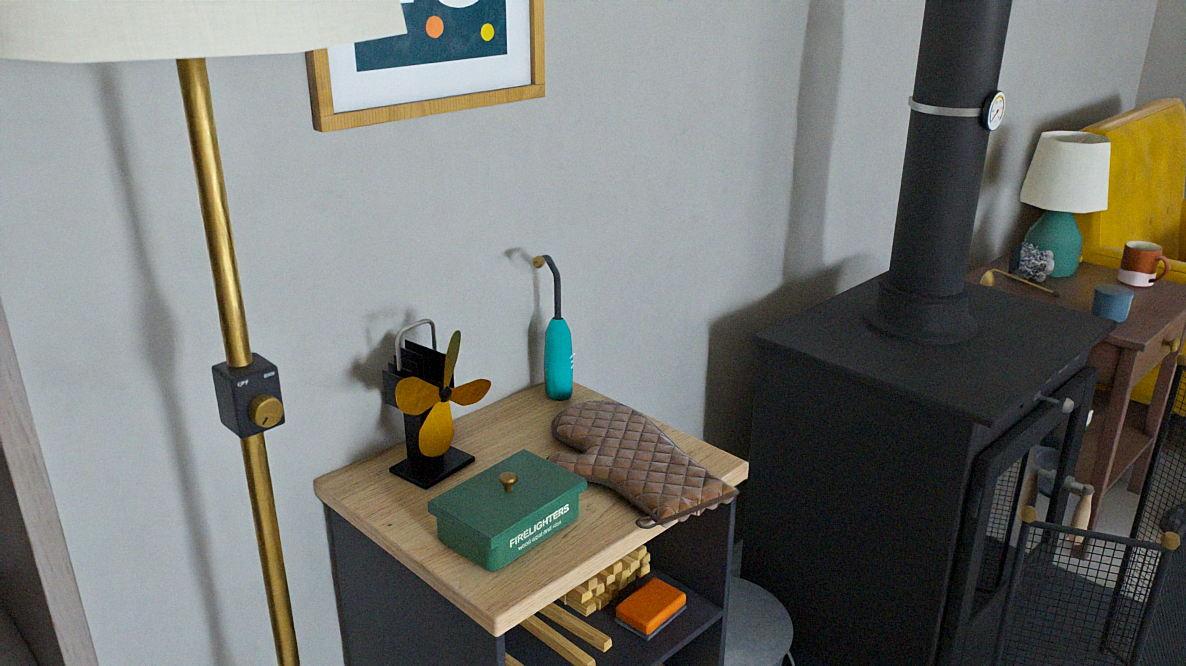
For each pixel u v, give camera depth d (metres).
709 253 1.673
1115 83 2.967
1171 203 2.835
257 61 0.994
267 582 0.908
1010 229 2.682
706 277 1.688
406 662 1.166
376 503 1.148
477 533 1.008
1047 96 2.594
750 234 1.749
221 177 0.757
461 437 1.295
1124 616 2.035
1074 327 1.646
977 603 1.637
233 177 1.012
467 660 1.044
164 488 1.058
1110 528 2.340
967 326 1.619
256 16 0.590
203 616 1.142
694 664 1.408
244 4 0.586
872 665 1.644
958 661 1.579
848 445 1.549
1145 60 3.104
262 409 0.802
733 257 1.730
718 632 1.347
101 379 0.973
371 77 1.084
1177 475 2.565
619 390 1.601
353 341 1.183
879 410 1.486
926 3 1.462
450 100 1.159
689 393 1.755
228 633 1.175
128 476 1.024
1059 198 2.242
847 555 1.616
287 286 1.095
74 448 0.974
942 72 1.452
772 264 1.833
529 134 1.293
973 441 1.394
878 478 1.524
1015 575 1.267
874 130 1.967
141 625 1.086
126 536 1.042
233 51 0.589
